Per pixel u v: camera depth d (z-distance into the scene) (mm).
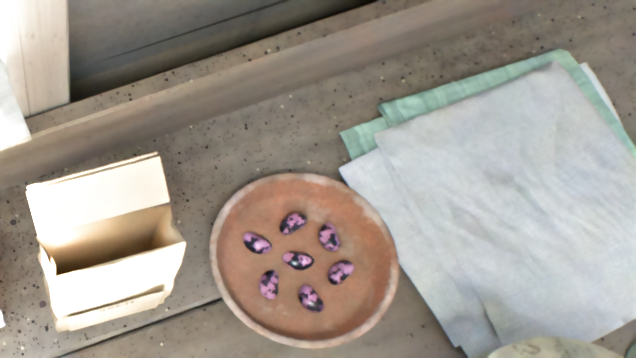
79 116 408
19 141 344
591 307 414
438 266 424
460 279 419
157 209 344
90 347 427
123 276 346
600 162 431
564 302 414
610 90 465
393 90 472
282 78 448
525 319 412
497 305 413
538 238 421
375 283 420
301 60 433
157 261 345
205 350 421
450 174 437
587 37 479
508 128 446
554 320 413
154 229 387
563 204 427
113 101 410
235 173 457
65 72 381
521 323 412
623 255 417
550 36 480
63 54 364
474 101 449
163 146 466
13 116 348
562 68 447
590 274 415
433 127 447
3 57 350
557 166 436
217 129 468
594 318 413
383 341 419
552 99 445
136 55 461
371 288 421
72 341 427
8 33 332
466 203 431
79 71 455
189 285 435
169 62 486
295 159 459
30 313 433
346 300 422
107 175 332
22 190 460
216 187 455
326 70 460
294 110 470
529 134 444
